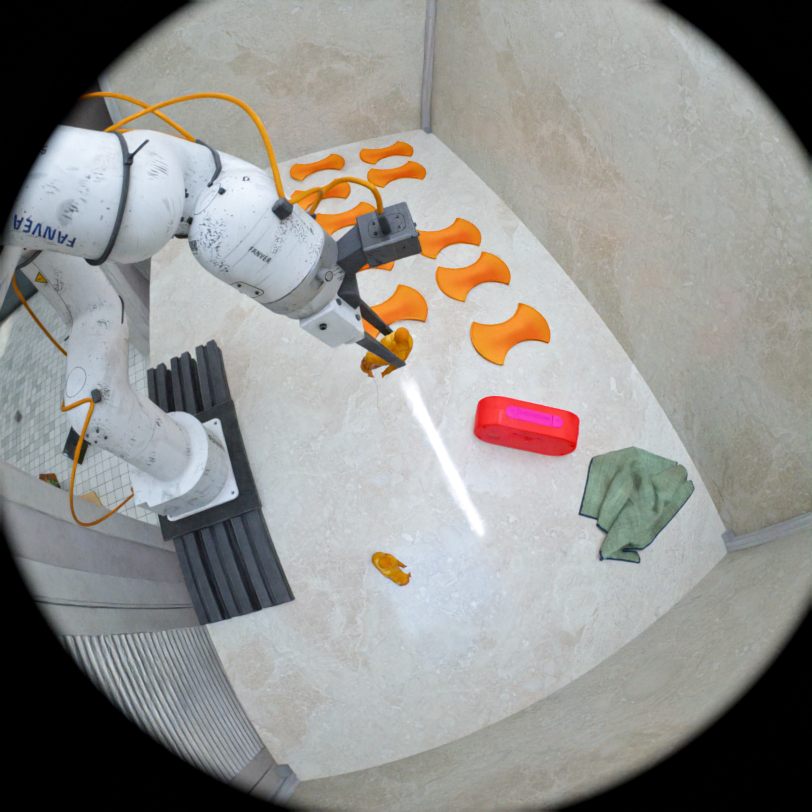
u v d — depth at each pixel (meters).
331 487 0.565
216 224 0.208
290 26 0.603
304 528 0.534
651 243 0.529
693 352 0.528
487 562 0.522
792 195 0.260
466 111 0.826
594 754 0.224
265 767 0.618
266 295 0.267
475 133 0.842
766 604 0.273
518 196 0.813
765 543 0.417
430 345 0.682
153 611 0.686
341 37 0.686
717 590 0.412
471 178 0.921
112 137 0.140
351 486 0.567
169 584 0.811
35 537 0.404
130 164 0.144
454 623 0.479
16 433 1.290
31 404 1.379
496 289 0.746
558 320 0.719
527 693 0.425
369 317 0.414
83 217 0.138
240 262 0.230
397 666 0.446
